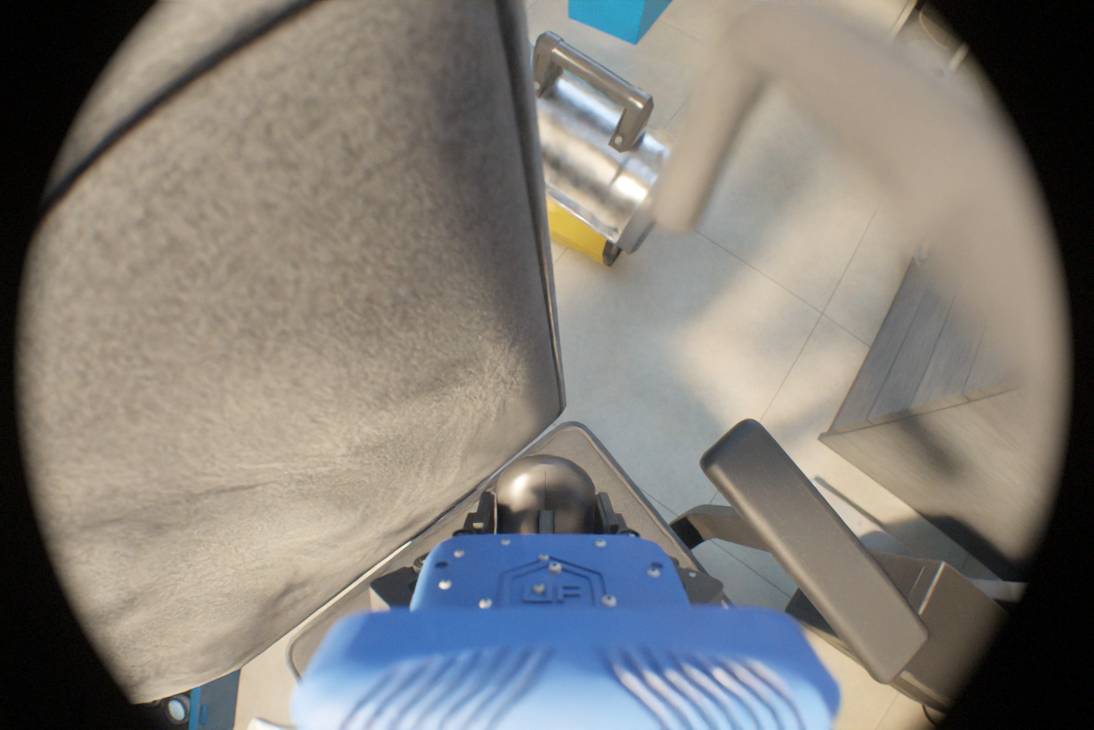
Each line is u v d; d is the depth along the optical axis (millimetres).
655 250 1125
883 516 950
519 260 171
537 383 300
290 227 93
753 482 334
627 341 1066
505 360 230
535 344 245
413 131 97
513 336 215
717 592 188
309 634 509
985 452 633
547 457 242
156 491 128
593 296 1096
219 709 809
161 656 228
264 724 121
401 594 185
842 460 985
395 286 129
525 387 288
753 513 330
